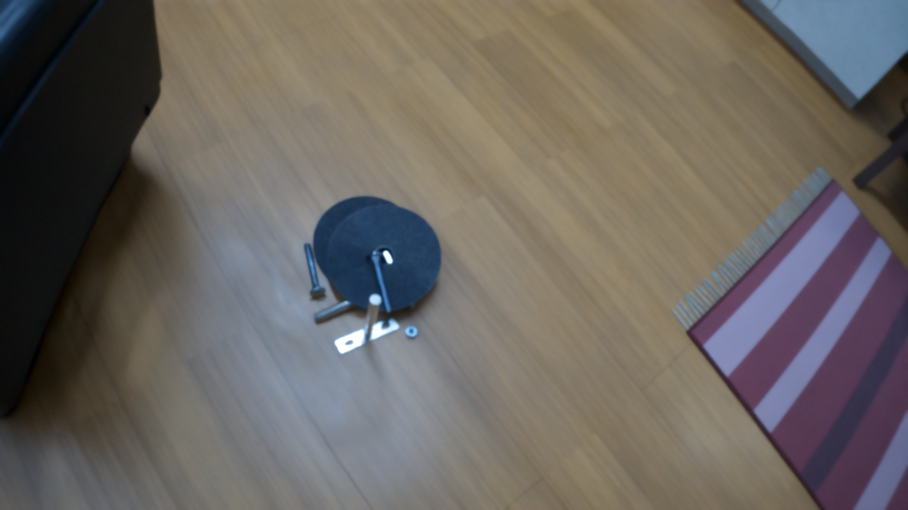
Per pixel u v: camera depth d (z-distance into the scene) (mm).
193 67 873
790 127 1128
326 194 810
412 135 891
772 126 1112
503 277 803
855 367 851
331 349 704
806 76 1252
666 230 907
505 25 1070
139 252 708
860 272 961
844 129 1186
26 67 351
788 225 980
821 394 810
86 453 574
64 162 450
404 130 893
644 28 1170
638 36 1150
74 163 471
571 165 929
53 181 439
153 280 695
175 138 802
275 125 849
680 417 753
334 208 795
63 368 613
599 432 721
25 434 562
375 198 817
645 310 825
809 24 1180
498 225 843
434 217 828
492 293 788
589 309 807
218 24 929
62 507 536
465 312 766
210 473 600
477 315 768
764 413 774
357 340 712
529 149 927
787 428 769
